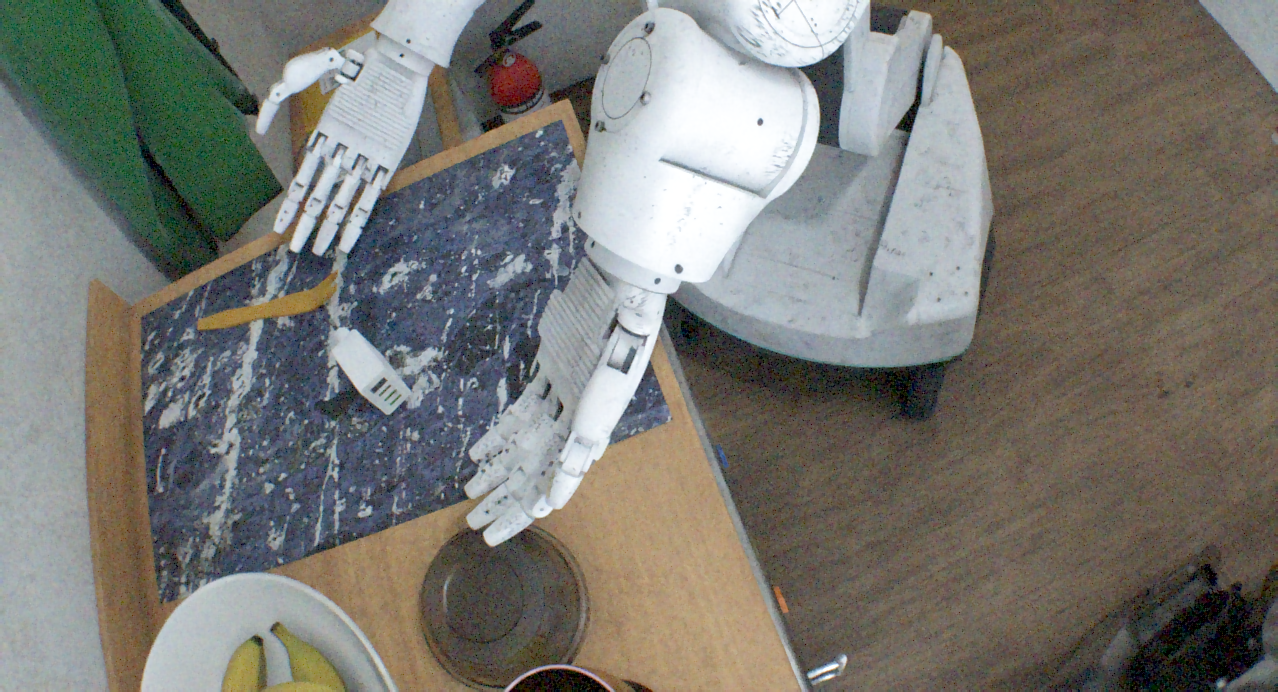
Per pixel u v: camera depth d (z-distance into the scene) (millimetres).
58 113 613
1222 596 838
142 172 701
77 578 517
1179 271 1532
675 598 541
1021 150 1723
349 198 683
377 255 712
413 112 674
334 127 658
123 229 789
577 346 449
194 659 506
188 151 742
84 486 578
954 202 1252
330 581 577
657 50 385
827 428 1507
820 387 1547
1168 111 1716
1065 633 1255
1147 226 1591
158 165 819
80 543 541
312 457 628
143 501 630
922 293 1190
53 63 572
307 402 653
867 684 1277
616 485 586
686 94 378
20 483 492
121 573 565
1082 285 1556
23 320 565
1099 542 1319
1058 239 1611
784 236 1359
